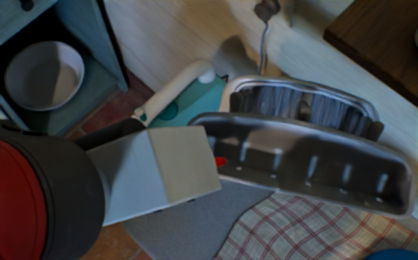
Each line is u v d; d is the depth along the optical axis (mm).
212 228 971
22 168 268
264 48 1112
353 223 961
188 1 1222
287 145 545
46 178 278
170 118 997
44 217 270
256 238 957
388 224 957
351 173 547
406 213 485
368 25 633
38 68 2035
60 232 282
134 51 1805
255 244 952
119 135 365
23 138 299
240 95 551
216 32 1228
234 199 991
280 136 536
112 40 1909
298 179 552
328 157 543
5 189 250
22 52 1985
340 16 640
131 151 336
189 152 368
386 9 641
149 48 1666
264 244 952
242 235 960
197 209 986
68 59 2018
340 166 548
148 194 332
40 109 1882
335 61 951
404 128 939
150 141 331
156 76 1821
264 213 976
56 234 279
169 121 1000
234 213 980
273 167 559
